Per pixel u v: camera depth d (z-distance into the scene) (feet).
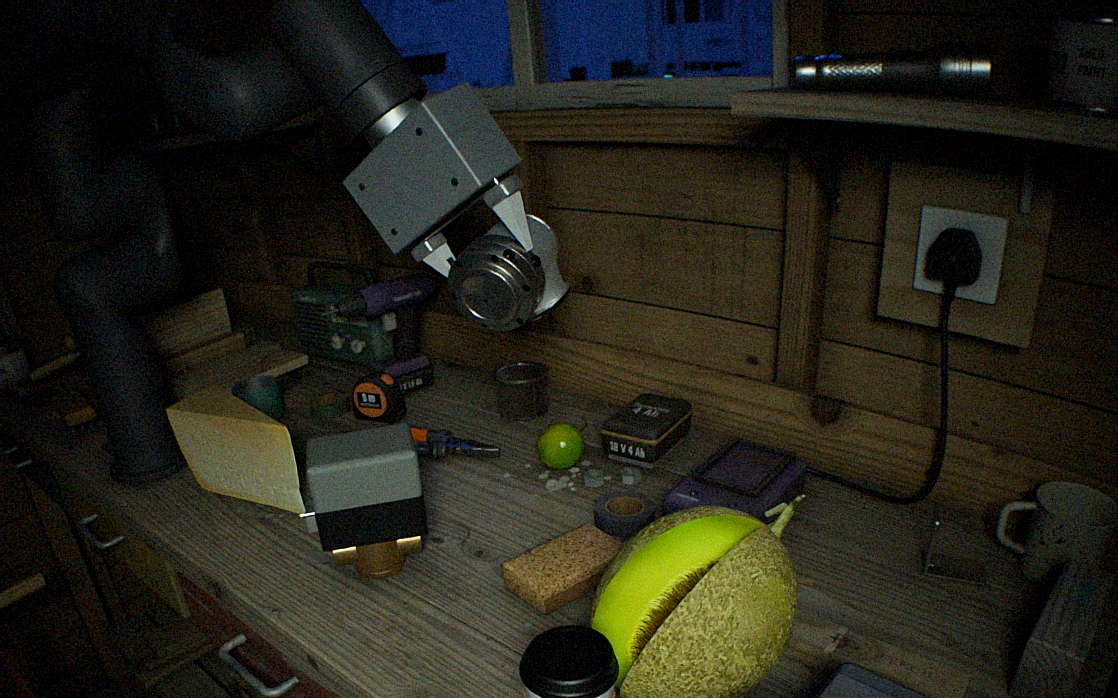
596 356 3.543
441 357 4.384
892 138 2.298
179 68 2.005
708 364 3.338
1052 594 1.822
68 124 2.778
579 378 3.686
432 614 2.481
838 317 2.775
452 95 1.872
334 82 1.909
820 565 2.399
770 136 2.503
